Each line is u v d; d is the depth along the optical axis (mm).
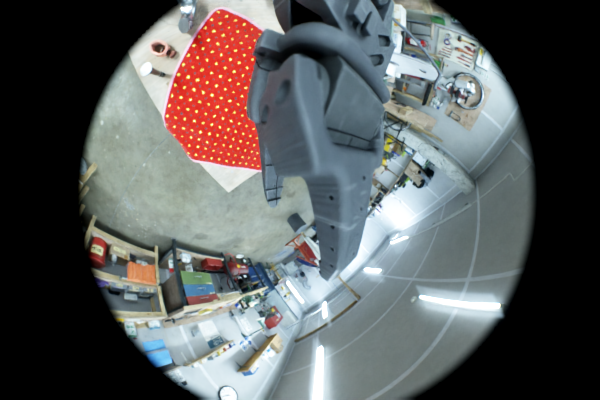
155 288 355
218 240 1468
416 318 612
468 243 646
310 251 4602
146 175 399
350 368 443
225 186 294
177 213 786
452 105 810
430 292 772
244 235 1842
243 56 110
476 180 922
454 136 1110
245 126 223
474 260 408
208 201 1016
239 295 1249
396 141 2183
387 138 2397
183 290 579
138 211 405
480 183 779
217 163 234
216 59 87
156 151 402
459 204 1298
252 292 1570
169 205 681
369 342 763
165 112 86
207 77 102
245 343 896
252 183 1298
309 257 4318
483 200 616
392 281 1878
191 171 722
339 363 604
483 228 466
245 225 1694
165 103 77
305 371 605
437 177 1923
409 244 2573
